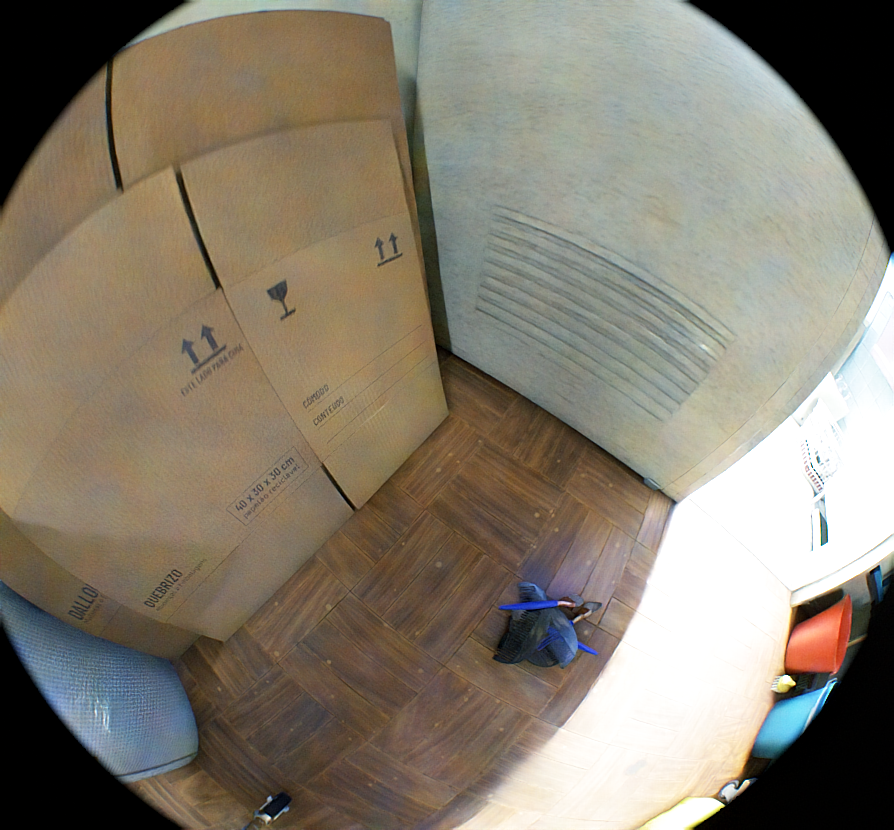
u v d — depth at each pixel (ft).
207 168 0.501
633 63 0.377
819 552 0.898
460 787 0.715
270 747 0.746
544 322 1.777
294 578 1.467
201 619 0.979
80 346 0.394
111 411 0.546
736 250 0.708
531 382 2.202
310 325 1.103
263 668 1.094
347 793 0.619
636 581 1.516
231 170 0.570
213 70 0.250
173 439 0.774
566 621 1.306
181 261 0.599
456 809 0.584
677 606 1.362
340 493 1.615
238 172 0.593
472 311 2.129
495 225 1.526
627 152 0.785
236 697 0.920
